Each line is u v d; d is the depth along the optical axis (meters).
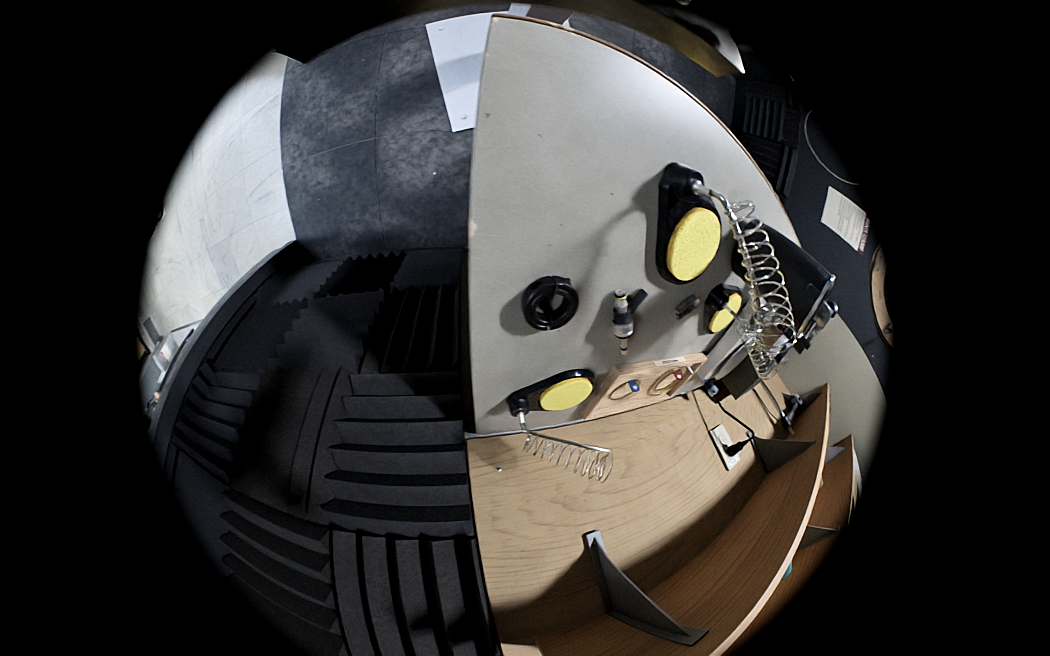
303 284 0.567
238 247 0.474
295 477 0.190
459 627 0.111
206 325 0.200
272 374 0.308
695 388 0.483
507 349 0.202
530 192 0.110
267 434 0.210
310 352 0.382
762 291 0.126
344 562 0.136
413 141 0.548
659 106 0.067
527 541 0.229
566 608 0.149
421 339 0.461
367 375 0.352
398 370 0.405
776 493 0.146
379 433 0.295
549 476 0.305
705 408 0.420
